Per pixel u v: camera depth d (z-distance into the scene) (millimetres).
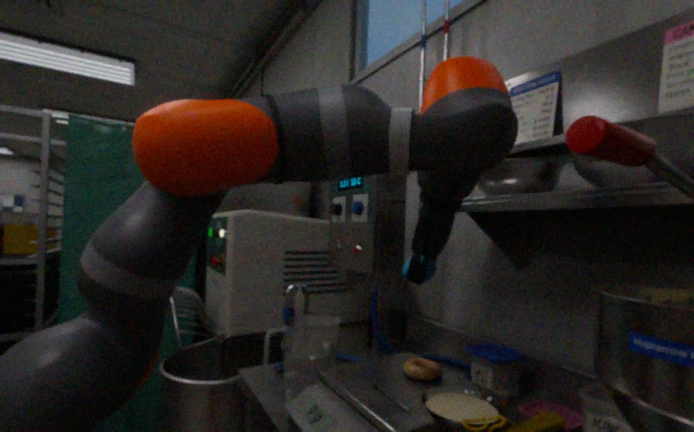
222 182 449
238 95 3970
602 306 437
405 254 1491
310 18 2424
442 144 460
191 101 440
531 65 1033
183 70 3868
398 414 645
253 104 446
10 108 1480
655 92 778
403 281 1496
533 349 1001
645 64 795
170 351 1783
